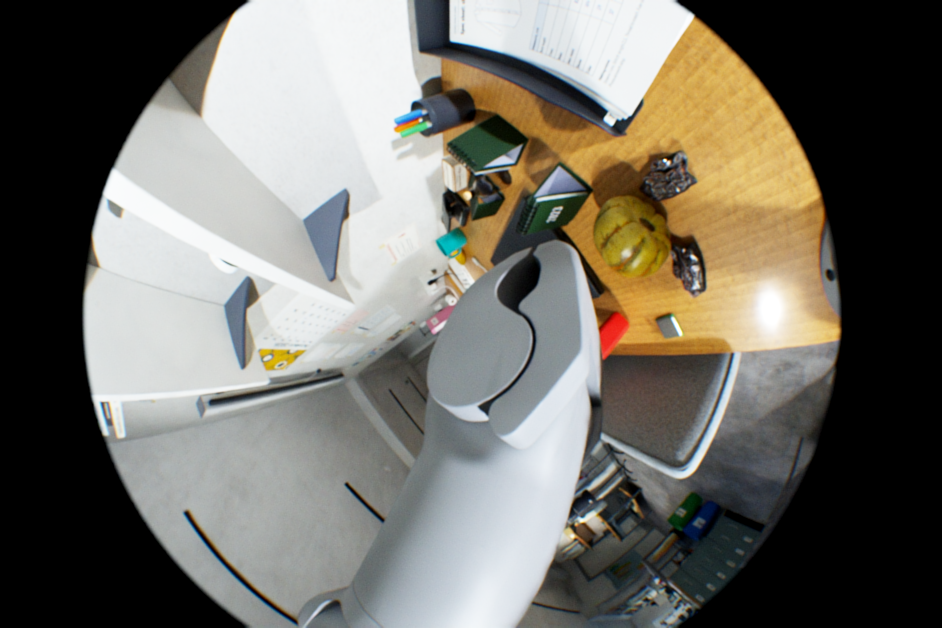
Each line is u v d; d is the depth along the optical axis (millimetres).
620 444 249
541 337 60
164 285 132
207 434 486
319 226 370
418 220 713
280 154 209
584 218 270
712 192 81
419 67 207
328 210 377
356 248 616
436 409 77
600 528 2300
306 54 82
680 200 122
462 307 103
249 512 409
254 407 931
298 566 355
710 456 618
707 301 144
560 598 1218
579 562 2325
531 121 213
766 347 64
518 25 75
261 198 205
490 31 98
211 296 278
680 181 102
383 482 1759
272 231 212
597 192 218
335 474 1305
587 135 167
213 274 253
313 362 1151
